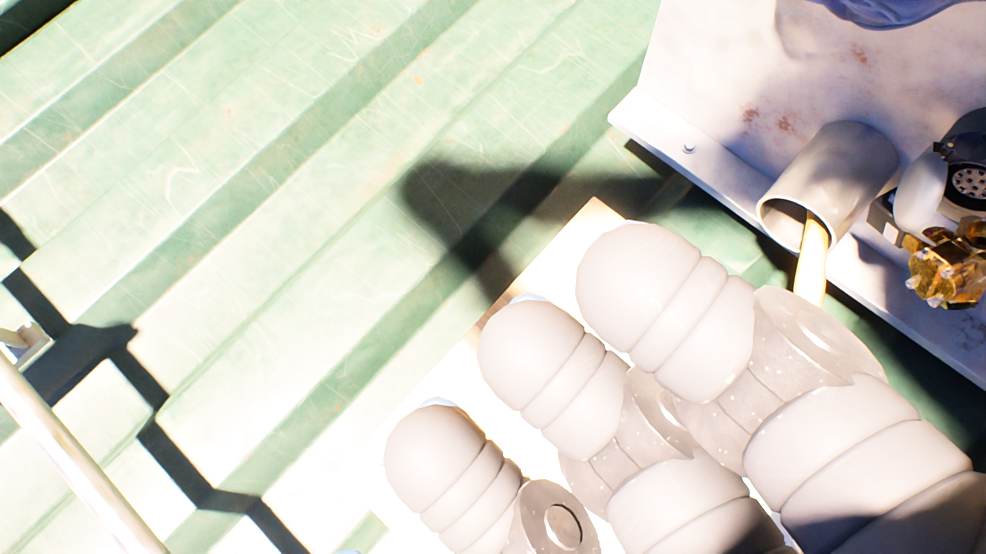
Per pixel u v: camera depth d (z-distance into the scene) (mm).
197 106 866
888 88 495
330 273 729
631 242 91
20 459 726
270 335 710
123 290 750
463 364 624
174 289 782
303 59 826
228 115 806
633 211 781
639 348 91
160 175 784
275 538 682
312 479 700
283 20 904
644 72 692
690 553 93
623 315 89
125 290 751
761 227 663
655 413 104
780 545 97
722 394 88
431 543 573
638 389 107
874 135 529
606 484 107
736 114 638
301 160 822
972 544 66
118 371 753
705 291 87
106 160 847
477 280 764
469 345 630
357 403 724
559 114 780
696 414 91
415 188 758
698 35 595
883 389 79
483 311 751
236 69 881
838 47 499
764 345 83
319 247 788
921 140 509
